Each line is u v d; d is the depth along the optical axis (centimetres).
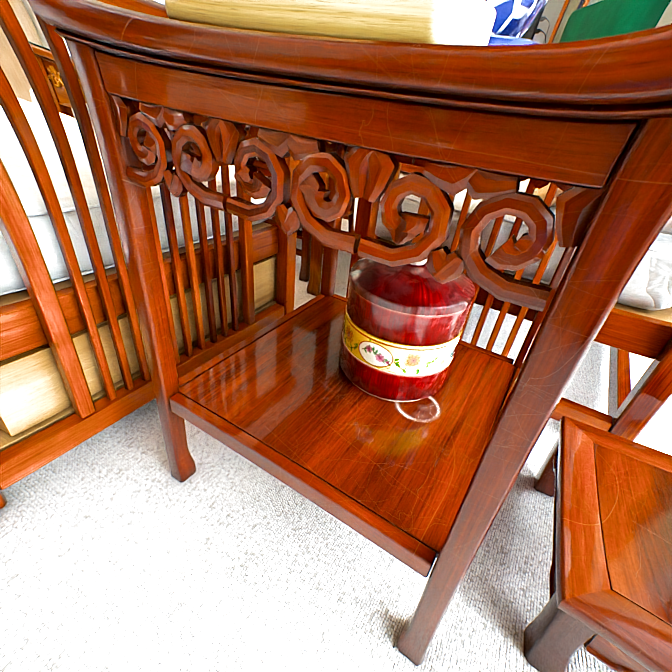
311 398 61.5
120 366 73.2
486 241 84.7
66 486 67.3
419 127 24.1
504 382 70.1
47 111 51.0
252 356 69.4
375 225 94.1
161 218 74.0
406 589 58.5
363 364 60.6
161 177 39.2
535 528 68.9
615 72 18.2
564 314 23.8
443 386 67.4
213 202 36.6
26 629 52.6
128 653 50.4
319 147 28.8
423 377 59.6
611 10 170.1
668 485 59.9
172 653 50.4
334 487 48.8
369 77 23.3
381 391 61.4
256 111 29.8
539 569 63.1
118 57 35.1
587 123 20.1
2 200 49.6
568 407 85.3
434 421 60.0
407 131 24.6
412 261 28.5
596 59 18.3
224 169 76.5
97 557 58.6
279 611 54.6
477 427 59.9
